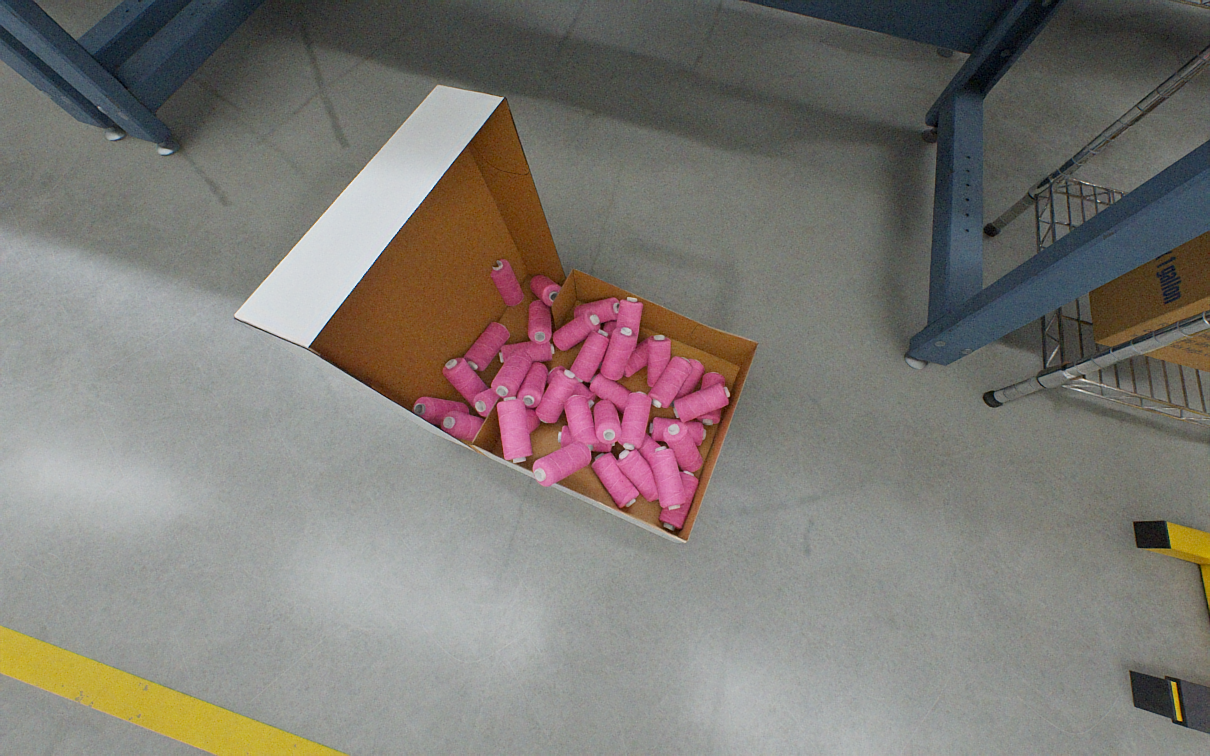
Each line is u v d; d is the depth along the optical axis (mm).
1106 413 821
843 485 751
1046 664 667
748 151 1020
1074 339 876
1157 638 686
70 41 743
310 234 434
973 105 925
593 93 1066
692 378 764
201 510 692
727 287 884
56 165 919
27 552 661
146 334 794
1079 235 520
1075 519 747
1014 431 800
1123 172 1048
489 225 690
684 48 1140
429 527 698
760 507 732
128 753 582
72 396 748
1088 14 1272
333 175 942
